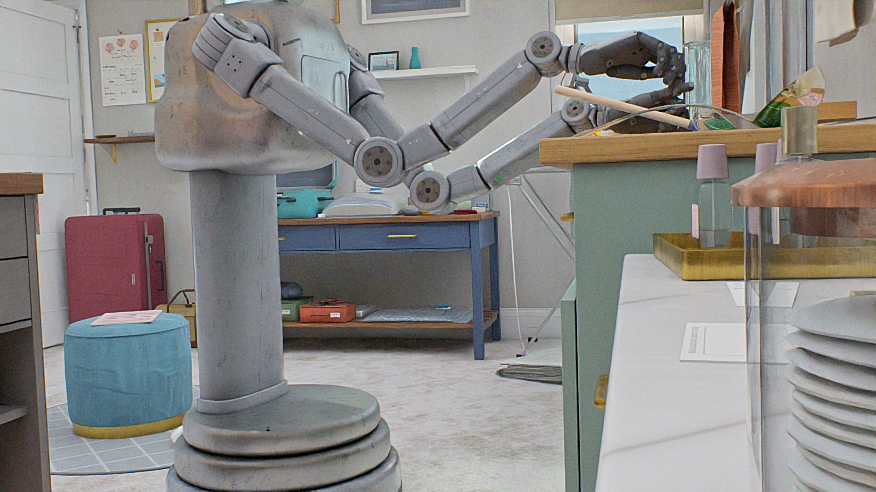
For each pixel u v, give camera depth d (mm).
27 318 1647
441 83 4769
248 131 2060
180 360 3117
